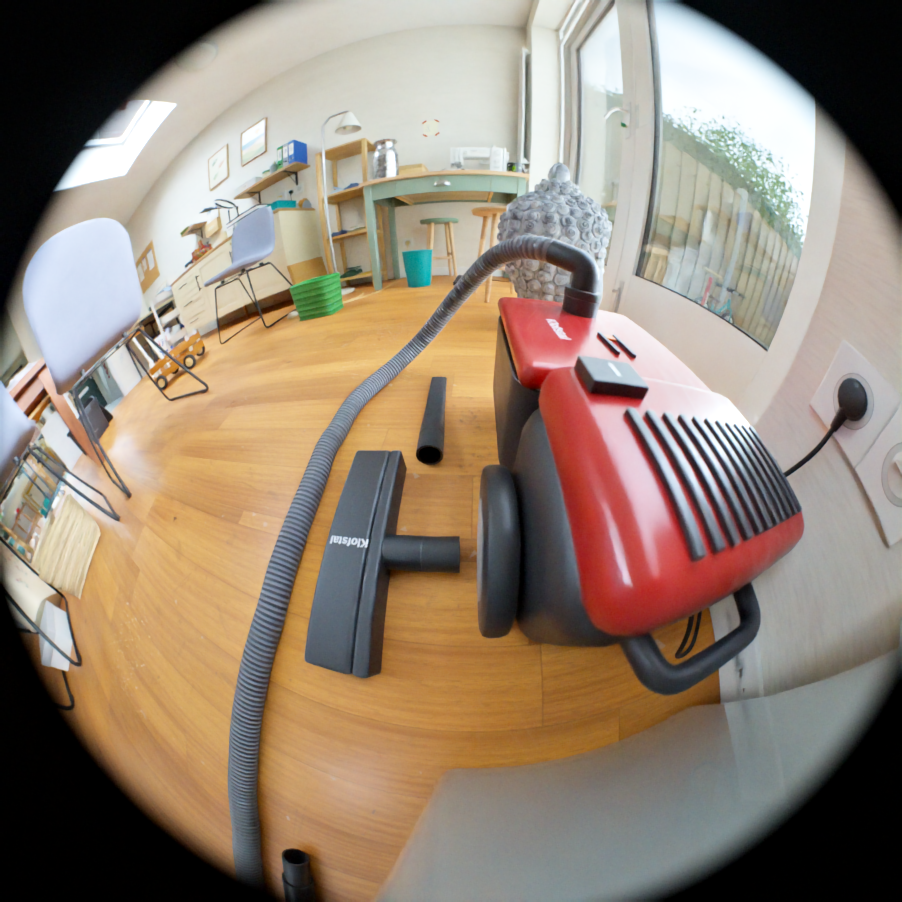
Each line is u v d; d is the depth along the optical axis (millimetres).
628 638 81
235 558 226
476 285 384
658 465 83
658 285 525
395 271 1612
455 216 1339
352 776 72
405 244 1488
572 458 106
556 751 106
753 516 60
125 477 258
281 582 196
